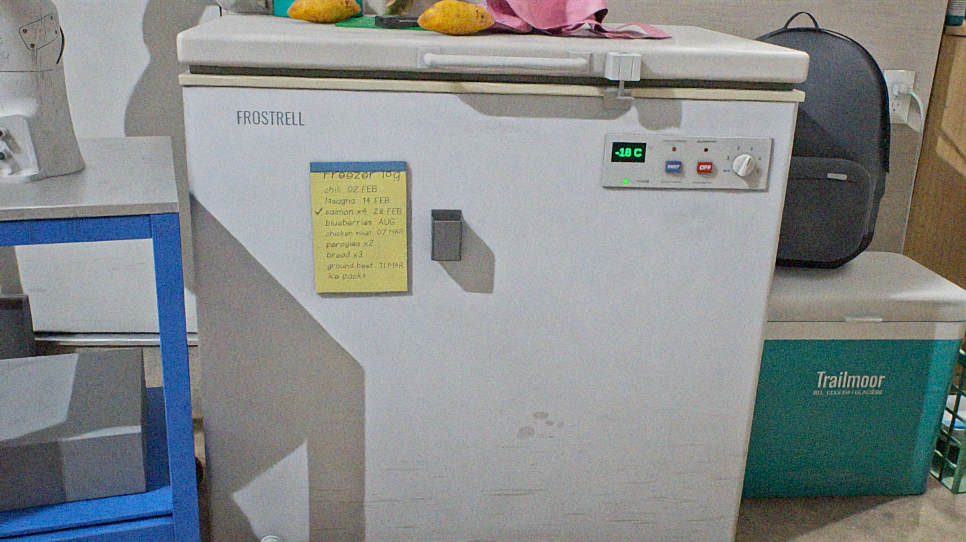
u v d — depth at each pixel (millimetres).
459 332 1426
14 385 1450
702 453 1537
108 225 1163
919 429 1805
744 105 1356
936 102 2074
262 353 1406
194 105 1281
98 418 1360
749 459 1791
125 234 1173
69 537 1275
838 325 1711
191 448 1289
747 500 1814
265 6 1827
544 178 1362
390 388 1445
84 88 1855
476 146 1337
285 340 1403
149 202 1169
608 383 1479
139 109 1878
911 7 1965
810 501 1819
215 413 1430
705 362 1484
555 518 1550
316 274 1369
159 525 1312
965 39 2035
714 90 1344
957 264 2208
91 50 1833
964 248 2196
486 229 1378
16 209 1121
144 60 1849
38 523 1280
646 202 1389
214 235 1341
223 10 1832
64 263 1963
